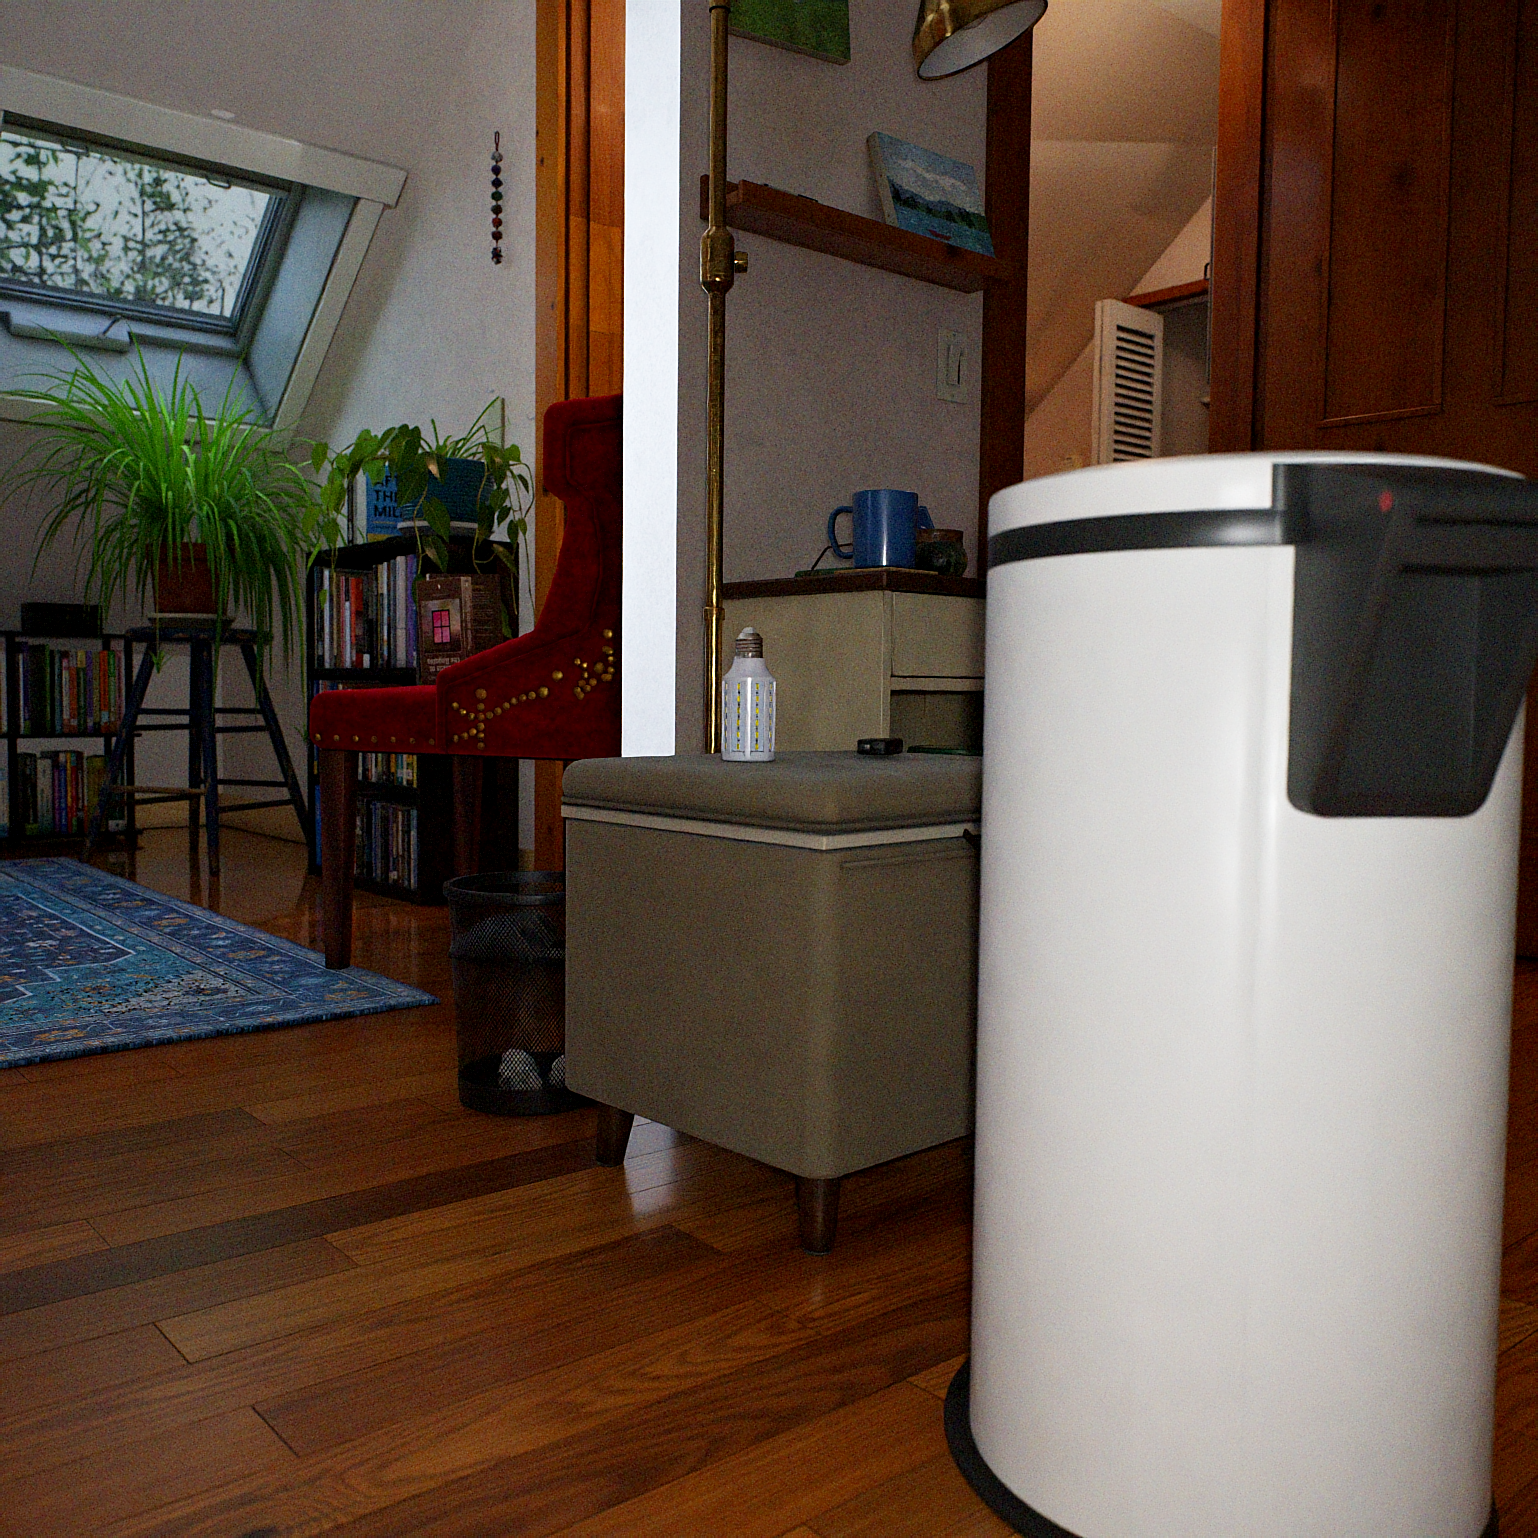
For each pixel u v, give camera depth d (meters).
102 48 2.979
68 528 3.980
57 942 2.521
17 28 2.881
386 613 3.118
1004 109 2.315
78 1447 0.878
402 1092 1.647
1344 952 0.705
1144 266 5.007
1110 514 0.735
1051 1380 0.781
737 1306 1.089
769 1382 0.970
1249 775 0.706
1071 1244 0.767
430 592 2.419
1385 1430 0.724
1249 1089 0.714
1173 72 4.303
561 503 3.038
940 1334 1.045
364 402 3.786
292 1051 1.824
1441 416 2.627
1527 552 0.630
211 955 2.418
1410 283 2.660
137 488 3.502
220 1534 0.790
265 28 3.084
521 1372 0.980
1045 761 0.774
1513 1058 1.861
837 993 1.144
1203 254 4.869
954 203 2.209
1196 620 0.711
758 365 2.033
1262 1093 0.712
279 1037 1.894
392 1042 1.875
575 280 3.026
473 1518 0.808
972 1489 0.843
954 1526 0.806
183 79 3.101
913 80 2.204
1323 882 0.703
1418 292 2.650
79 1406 0.927
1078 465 5.296
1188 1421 0.732
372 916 2.883
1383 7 2.680
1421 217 2.642
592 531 2.087
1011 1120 0.808
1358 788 0.681
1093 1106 0.754
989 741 0.840
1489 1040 0.745
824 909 1.136
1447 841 0.715
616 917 1.327
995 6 1.667
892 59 2.172
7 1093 1.625
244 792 4.552
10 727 3.980
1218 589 0.706
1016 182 2.343
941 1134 1.244
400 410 3.625
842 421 2.145
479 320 3.300
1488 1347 0.768
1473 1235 0.745
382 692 2.257
